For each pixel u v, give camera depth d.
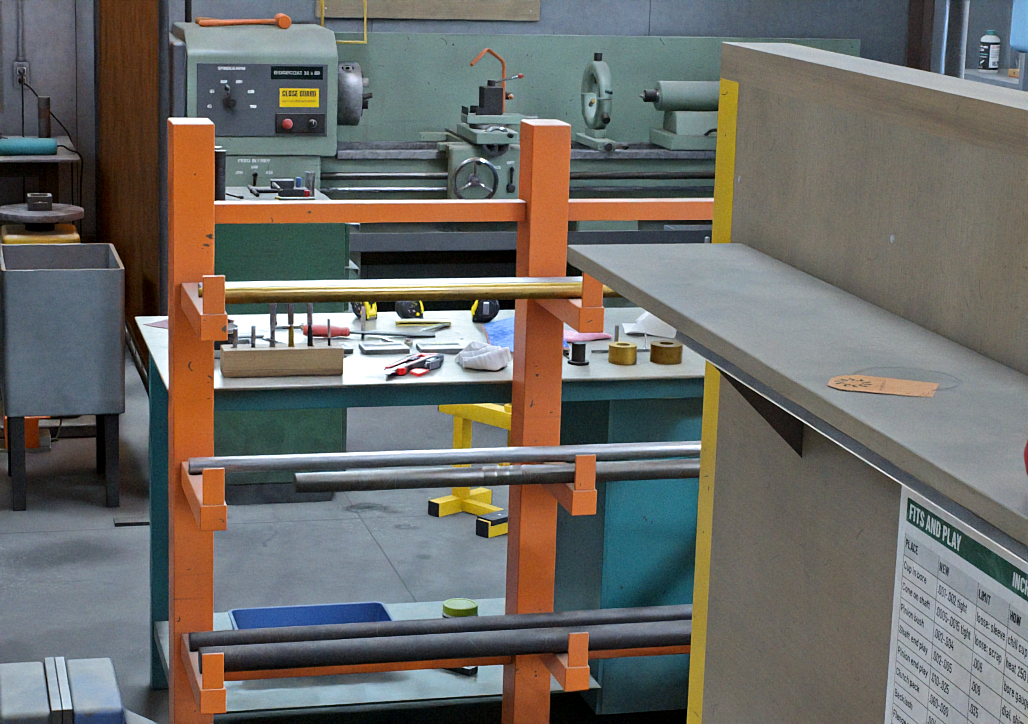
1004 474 1.468
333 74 8.425
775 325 1.950
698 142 8.987
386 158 8.651
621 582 4.852
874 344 1.881
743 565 2.372
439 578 6.153
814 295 2.102
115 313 6.594
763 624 2.318
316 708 5.160
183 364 4.285
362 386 4.511
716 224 2.495
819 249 2.205
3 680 2.148
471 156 8.611
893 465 1.588
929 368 1.792
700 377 4.695
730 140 2.445
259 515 6.705
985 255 1.855
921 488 1.543
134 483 7.013
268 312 6.691
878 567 2.028
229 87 8.301
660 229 9.232
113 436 6.695
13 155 8.241
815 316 1.997
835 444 2.119
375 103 9.120
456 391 4.596
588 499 4.214
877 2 9.747
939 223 1.939
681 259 2.283
